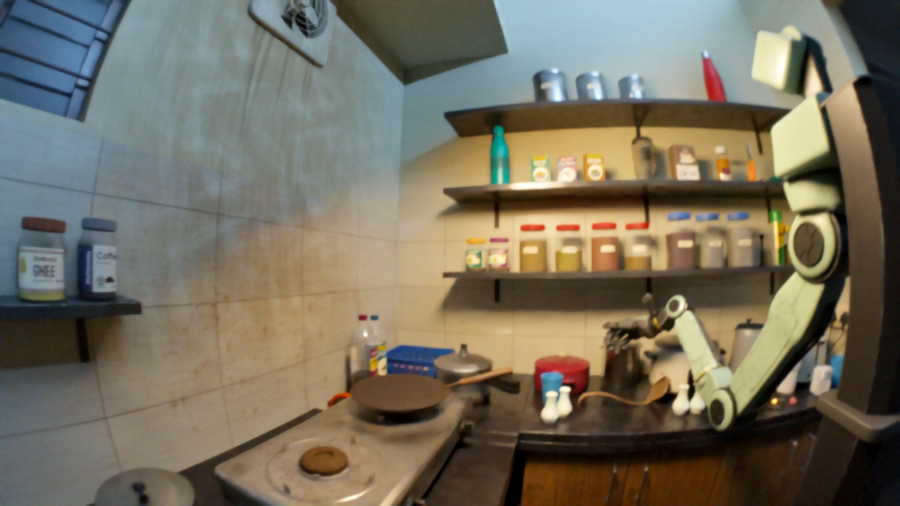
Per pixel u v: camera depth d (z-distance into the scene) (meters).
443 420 0.697
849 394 0.145
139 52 0.382
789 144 0.290
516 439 0.751
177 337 0.509
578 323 1.252
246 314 0.699
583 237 1.269
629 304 1.194
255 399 0.690
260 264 0.753
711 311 1.079
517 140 1.376
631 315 1.188
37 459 0.145
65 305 0.232
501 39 1.308
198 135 0.562
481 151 1.421
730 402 0.468
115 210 0.389
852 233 0.171
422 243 1.476
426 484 0.507
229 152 0.650
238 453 0.569
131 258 0.423
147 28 0.381
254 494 0.354
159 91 0.450
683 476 0.655
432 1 1.067
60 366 0.253
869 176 0.137
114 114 0.362
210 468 0.481
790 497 0.490
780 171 0.324
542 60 1.360
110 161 0.370
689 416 0.723
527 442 0.786
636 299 1.187
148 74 0.416
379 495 0.410
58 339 0.260
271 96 0.763
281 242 0.828
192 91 0.528
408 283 1.485
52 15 0.201
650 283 1.169
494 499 0.509
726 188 0.934
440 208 1.462
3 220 0.167
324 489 0.406
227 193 0.653
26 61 0.183
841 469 0.110
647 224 1.057
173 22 0.436
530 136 1.359
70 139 0.283
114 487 0.242
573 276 1.053
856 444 0.104
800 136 0.260
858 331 0.151
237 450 0.580
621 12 1.248
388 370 1.238
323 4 0.910
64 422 0.229
